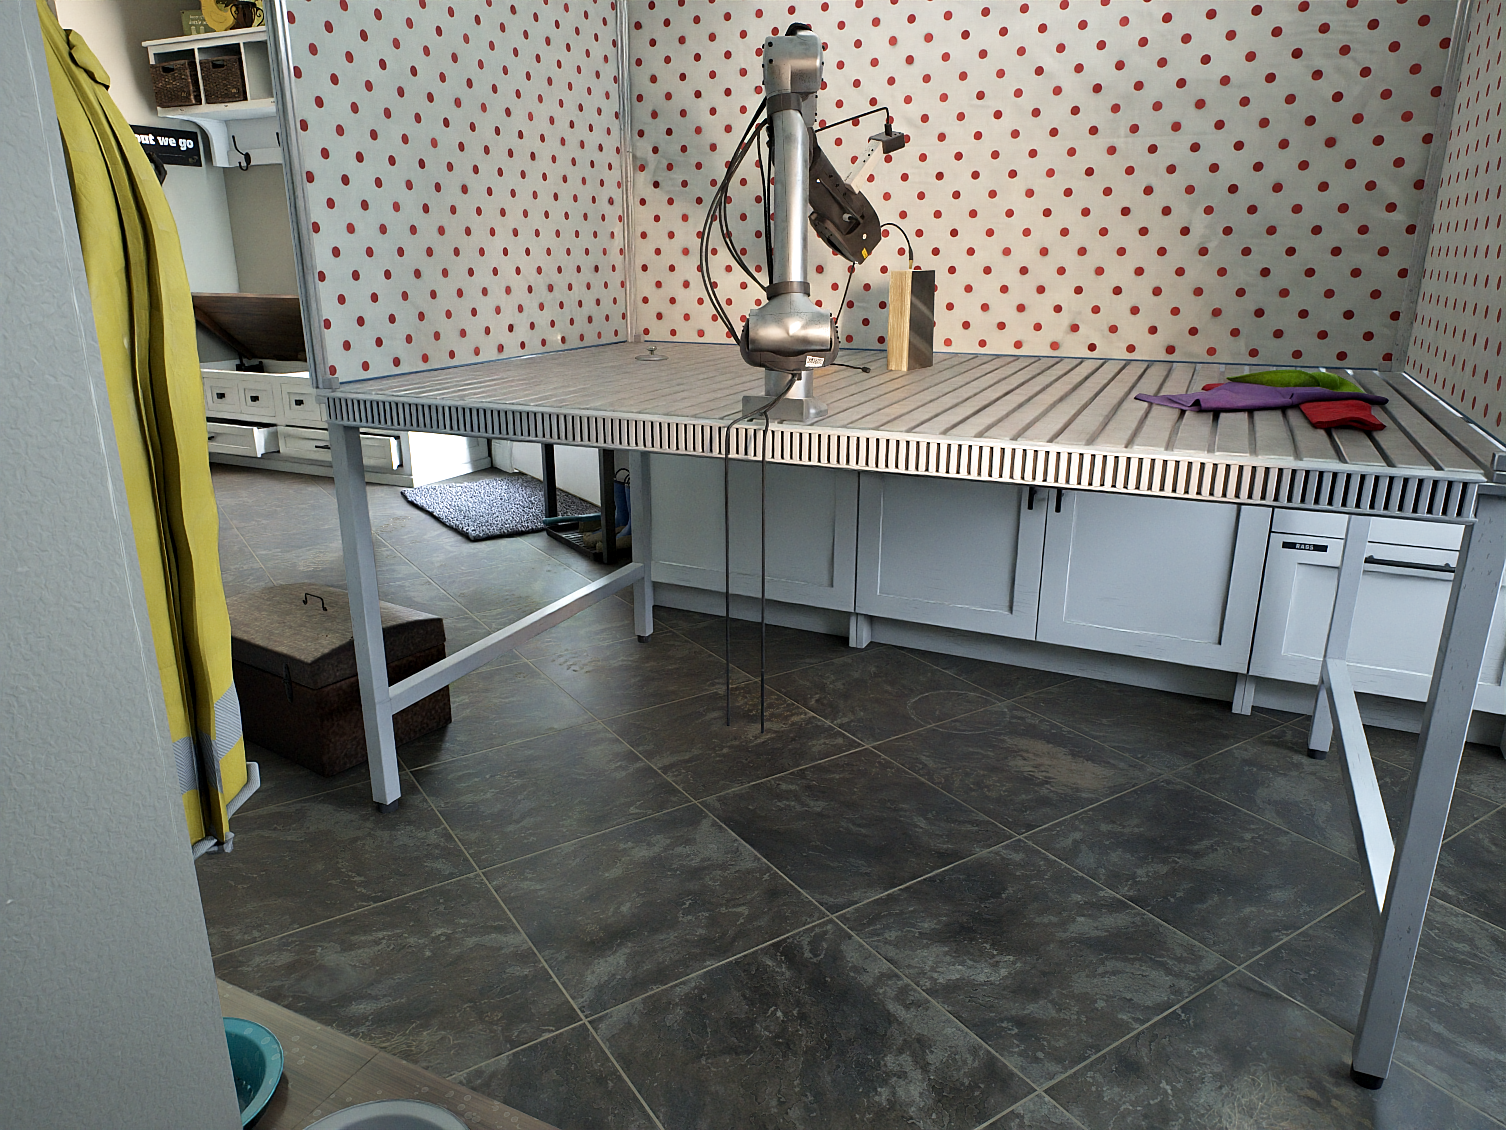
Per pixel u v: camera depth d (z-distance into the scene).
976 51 2.017
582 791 1.949
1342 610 1.977
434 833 1.809
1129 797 1.927
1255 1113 1.221
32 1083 0.415
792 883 1.665
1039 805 1.899
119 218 0.473
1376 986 1.219
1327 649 2.007
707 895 1.634
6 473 0.376
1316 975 1.453
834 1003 1.400
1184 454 1.126
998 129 2.038
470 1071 1.284
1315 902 1.616
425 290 1.850
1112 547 2.289
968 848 1.763
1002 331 2.140
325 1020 1.369
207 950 0.482
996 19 1.987
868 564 2.555
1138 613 2.302
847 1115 1.218
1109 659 2.433
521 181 2.056
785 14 2.148
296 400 4.618
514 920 1.574
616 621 2.844
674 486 2.755
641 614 2.663
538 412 1.442
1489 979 1.445
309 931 1.548
